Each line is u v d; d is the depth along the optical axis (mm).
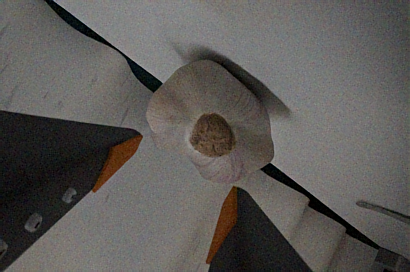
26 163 58
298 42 126
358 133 162
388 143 155
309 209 376
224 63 175
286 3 111
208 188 283
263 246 71
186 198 278
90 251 277
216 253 83
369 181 210
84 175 79
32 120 80
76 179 75
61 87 249
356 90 132
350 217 318
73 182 74
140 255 271
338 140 182
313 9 106
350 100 141
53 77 251
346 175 223
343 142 181
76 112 242
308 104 165
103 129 100
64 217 271
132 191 282
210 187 284
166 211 275
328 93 146
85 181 83
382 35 100
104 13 200
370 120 146
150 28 185
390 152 162
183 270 300
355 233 579
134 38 209
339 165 214
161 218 274
